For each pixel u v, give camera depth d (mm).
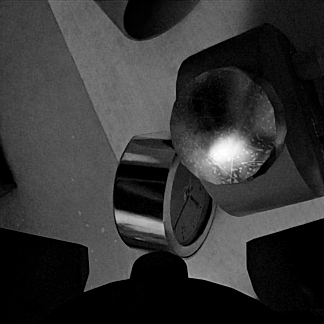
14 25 1505
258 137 194
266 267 142
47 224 1554
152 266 69
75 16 390
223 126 196
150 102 365
